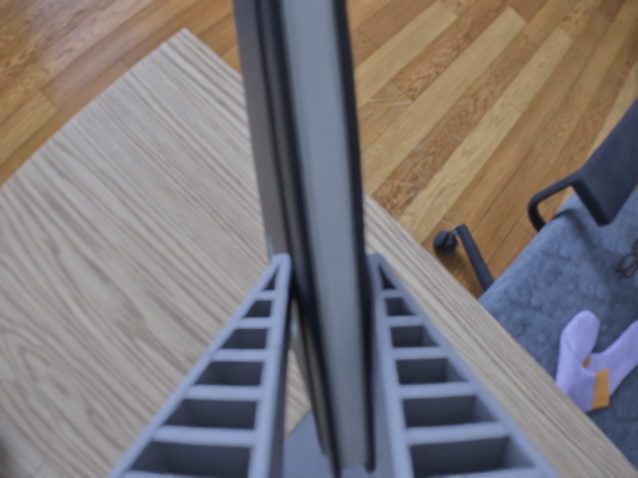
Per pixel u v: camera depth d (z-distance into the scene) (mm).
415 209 1192
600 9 1614
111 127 308
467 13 1386
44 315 274
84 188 296
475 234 1224
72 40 1050
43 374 266
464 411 89
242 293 310
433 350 96
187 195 313
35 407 260
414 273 343
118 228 297
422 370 97
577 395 648
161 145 315
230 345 103
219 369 97
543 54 1441
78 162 298
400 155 1212
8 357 261
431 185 1218
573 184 519
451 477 84
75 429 265
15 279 272
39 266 278
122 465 71
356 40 1252
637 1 1727
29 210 283
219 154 324
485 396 84
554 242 708
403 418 89
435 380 99
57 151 295
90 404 271
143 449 75
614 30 1609
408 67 1277
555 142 1369
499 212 1258
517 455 74
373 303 112
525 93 1376
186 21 1138
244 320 106
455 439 76
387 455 82
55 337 273
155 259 300
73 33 1054
